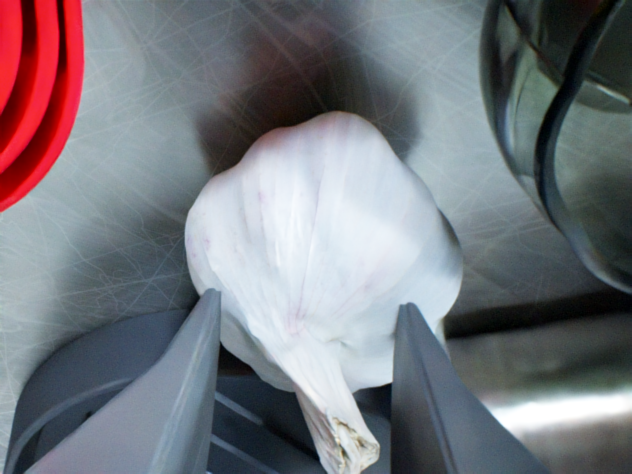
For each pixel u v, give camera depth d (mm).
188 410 130
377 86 170
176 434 121
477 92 170
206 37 166
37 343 235
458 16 159
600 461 181
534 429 184
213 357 152
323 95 173
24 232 206
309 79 170
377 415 212
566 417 182
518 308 211
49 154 139
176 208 197
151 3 162
